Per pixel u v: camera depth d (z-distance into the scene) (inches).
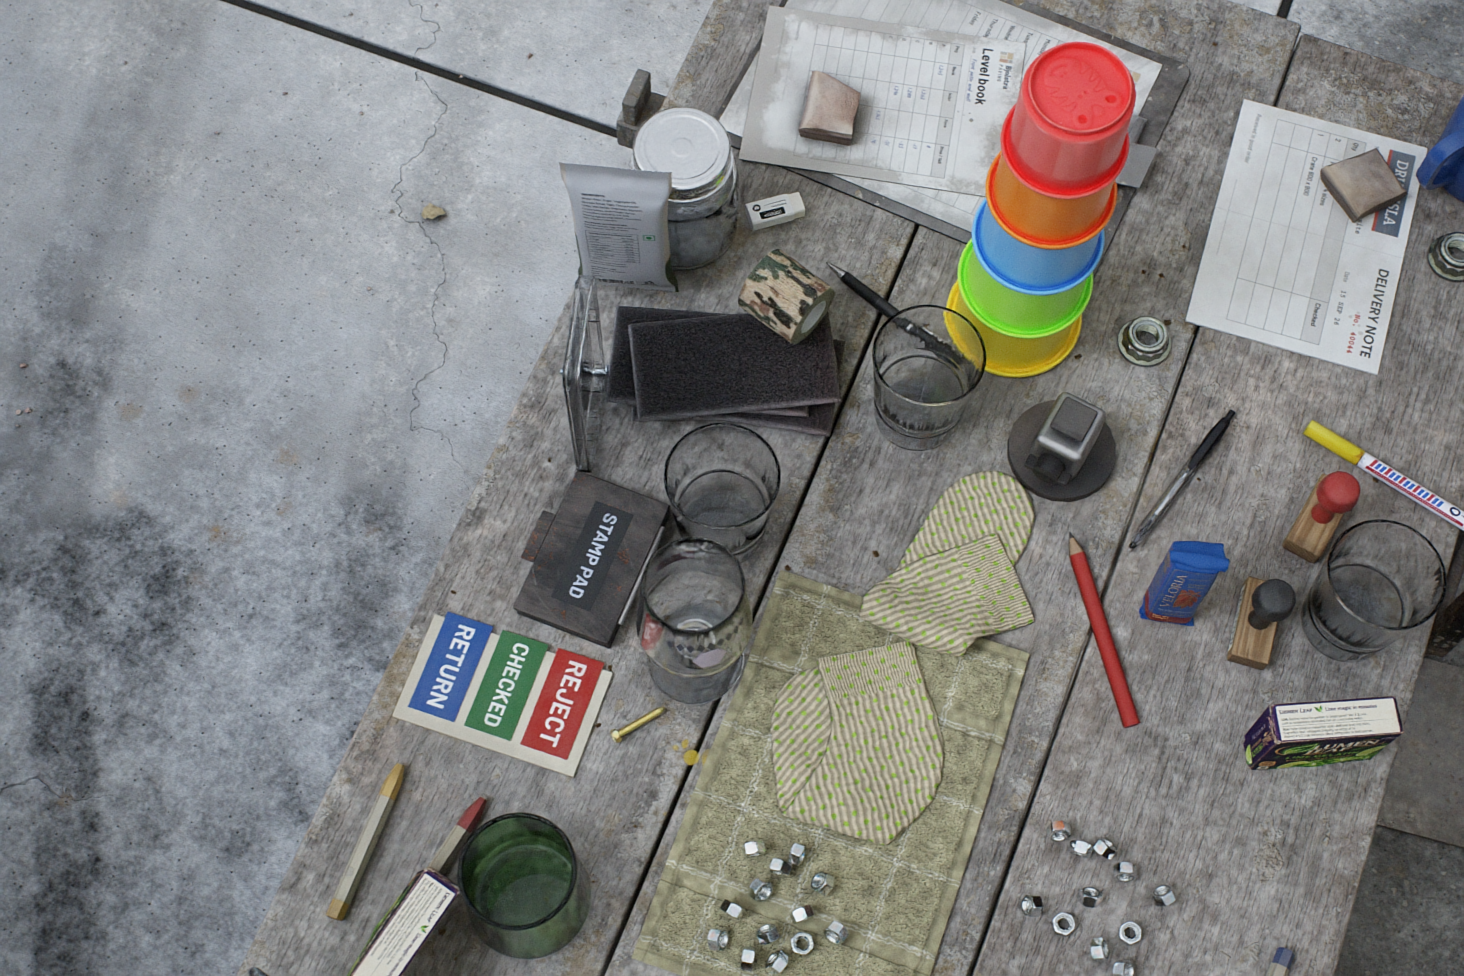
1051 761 55.44
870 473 58.69
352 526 90.83
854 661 56.06
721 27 64.60
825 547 57.79
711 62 64.08
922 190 62.16
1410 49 101.12
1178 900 54.00
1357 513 58.33
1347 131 63.19
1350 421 59.45
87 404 93.04
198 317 94.81
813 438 59.10
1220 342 60.42
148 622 89.01
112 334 94.43
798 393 58.27
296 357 94.05
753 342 58.89
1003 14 64.68
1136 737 55.71
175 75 99.95
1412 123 63.42
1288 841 54.64
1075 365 60.08
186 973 83.19
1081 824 54.77
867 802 54.25
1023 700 56.10
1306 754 54.06
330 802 54.83
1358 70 64.17
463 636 56.52
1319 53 64.40
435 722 55.59
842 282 61.09
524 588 56.53
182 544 90.43
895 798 54.52
